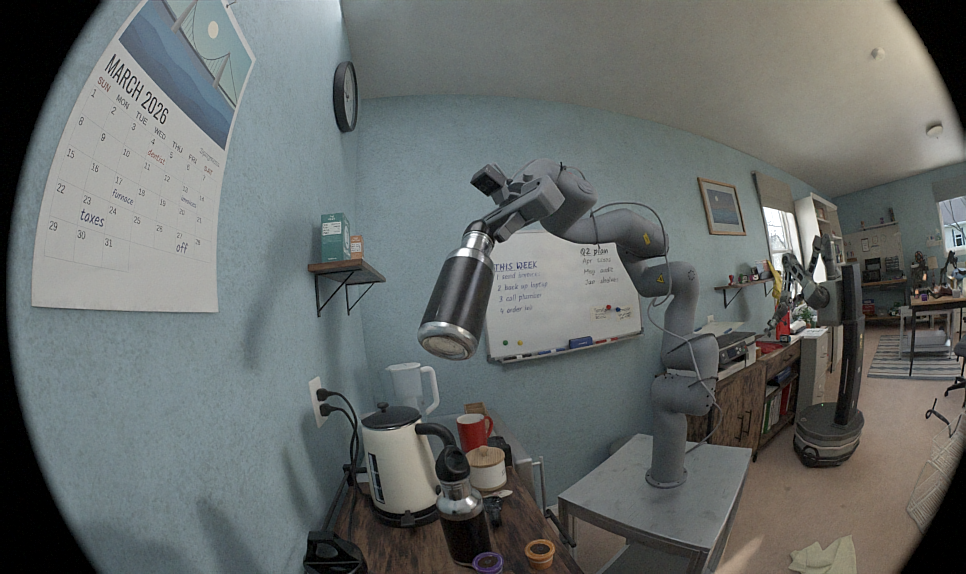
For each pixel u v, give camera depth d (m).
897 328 1.637
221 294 0.300
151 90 0.102
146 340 0.147
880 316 2.012
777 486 0.950
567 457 1.437
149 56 0.074
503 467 0.590
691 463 0.677
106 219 0.088
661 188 1.711
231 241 0.330
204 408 0.223
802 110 1.170
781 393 1.458
